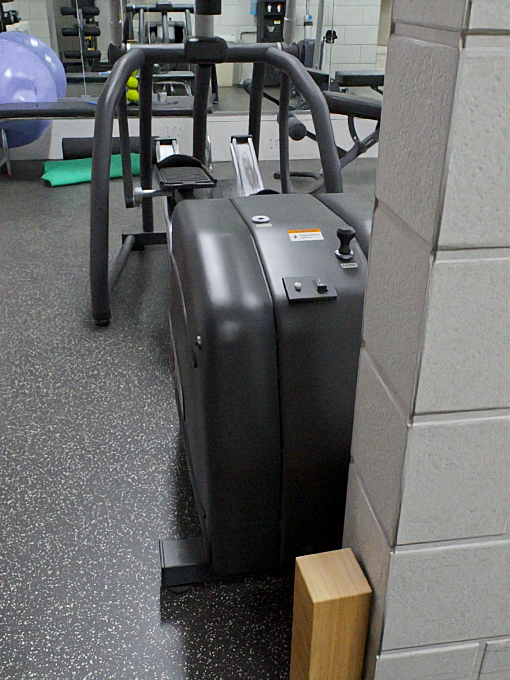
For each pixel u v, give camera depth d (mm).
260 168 4363
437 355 758
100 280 2283
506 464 849
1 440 1777
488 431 820
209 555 1237
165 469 1677
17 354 2184
